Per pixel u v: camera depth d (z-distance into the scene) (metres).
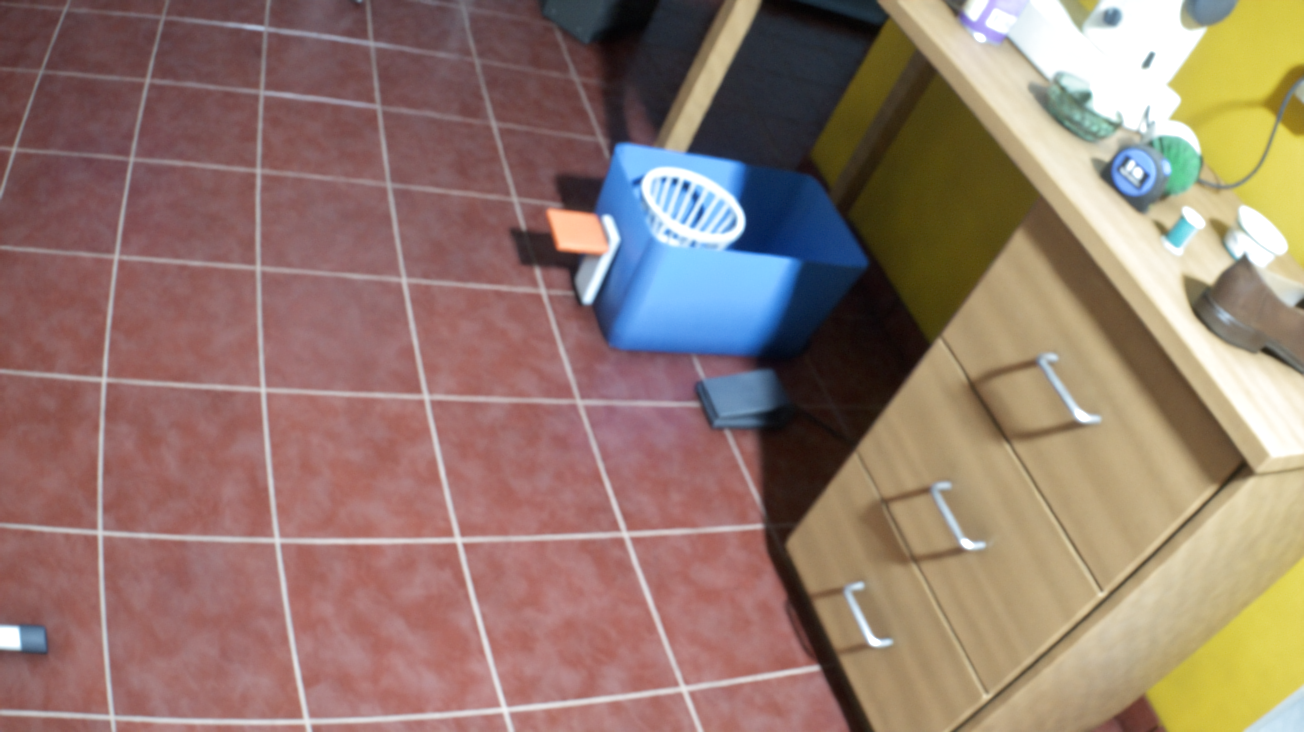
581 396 1.610
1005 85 1.280
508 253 1.778
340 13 2.079
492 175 1.922
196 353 1.266
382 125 1.866
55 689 0.810
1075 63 1.352
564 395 1.593
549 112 2.190
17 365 1.054
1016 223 1.916
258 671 0.999
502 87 2.173
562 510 1.423
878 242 2.237
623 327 1.700
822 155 2.420
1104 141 1.317
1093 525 1.057
